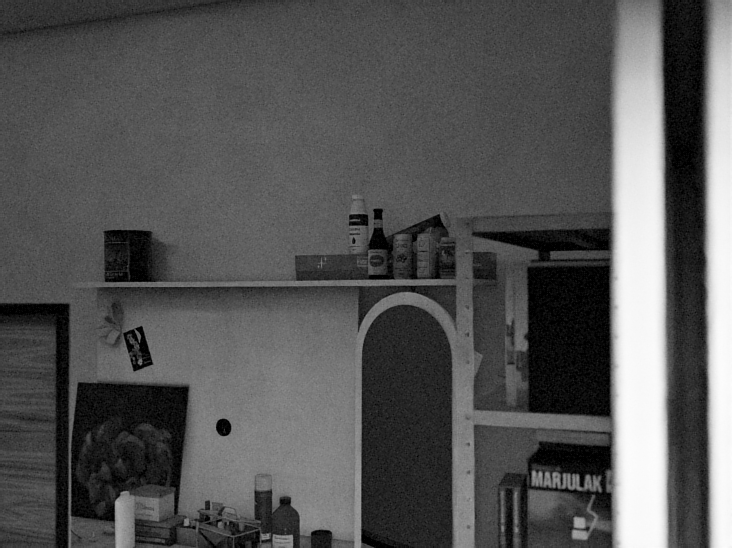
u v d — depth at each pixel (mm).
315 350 2735
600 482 1406
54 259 3202
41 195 3229
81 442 3024
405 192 2682
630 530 485
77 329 3157
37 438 1805
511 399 1508
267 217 2865
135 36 3076
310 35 2813
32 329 1814
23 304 1673
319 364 2729
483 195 2588
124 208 3085
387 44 2711
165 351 2949
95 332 3014
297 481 2753
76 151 3169
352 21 2757
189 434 2908
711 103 485
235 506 2837
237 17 2918
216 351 2872
